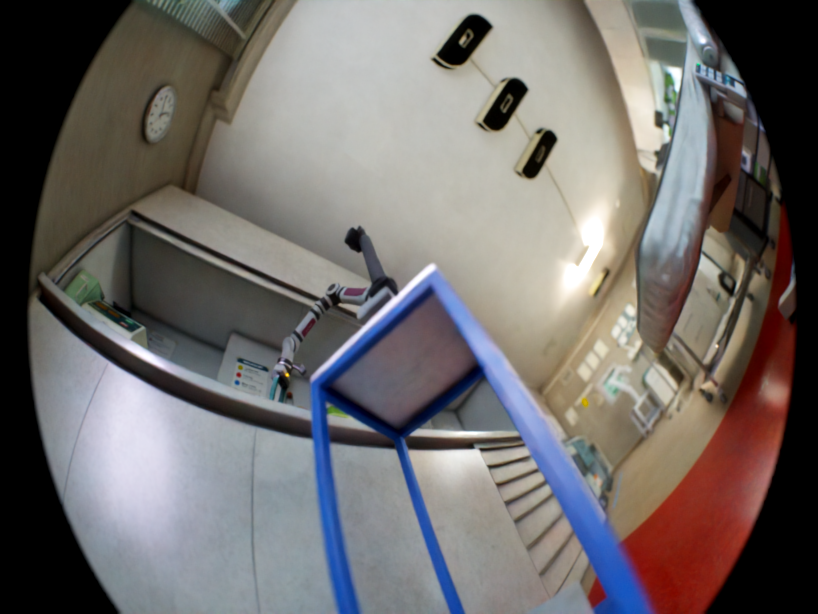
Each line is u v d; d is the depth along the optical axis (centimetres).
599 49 146.3
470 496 84.4
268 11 78.4
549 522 93.1
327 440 42.6
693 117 15.7
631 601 6.5
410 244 223.3
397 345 55.9
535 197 240.8
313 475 56.8
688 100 15.5
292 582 31.6
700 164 17.1
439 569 43.8
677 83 81.7
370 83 140.1
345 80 133.0
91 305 27.4
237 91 101.9
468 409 228.3
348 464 66.8
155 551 13.8
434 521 67.0
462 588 49.8
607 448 336.6
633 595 6.7
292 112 132.1
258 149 135.6
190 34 35.5
